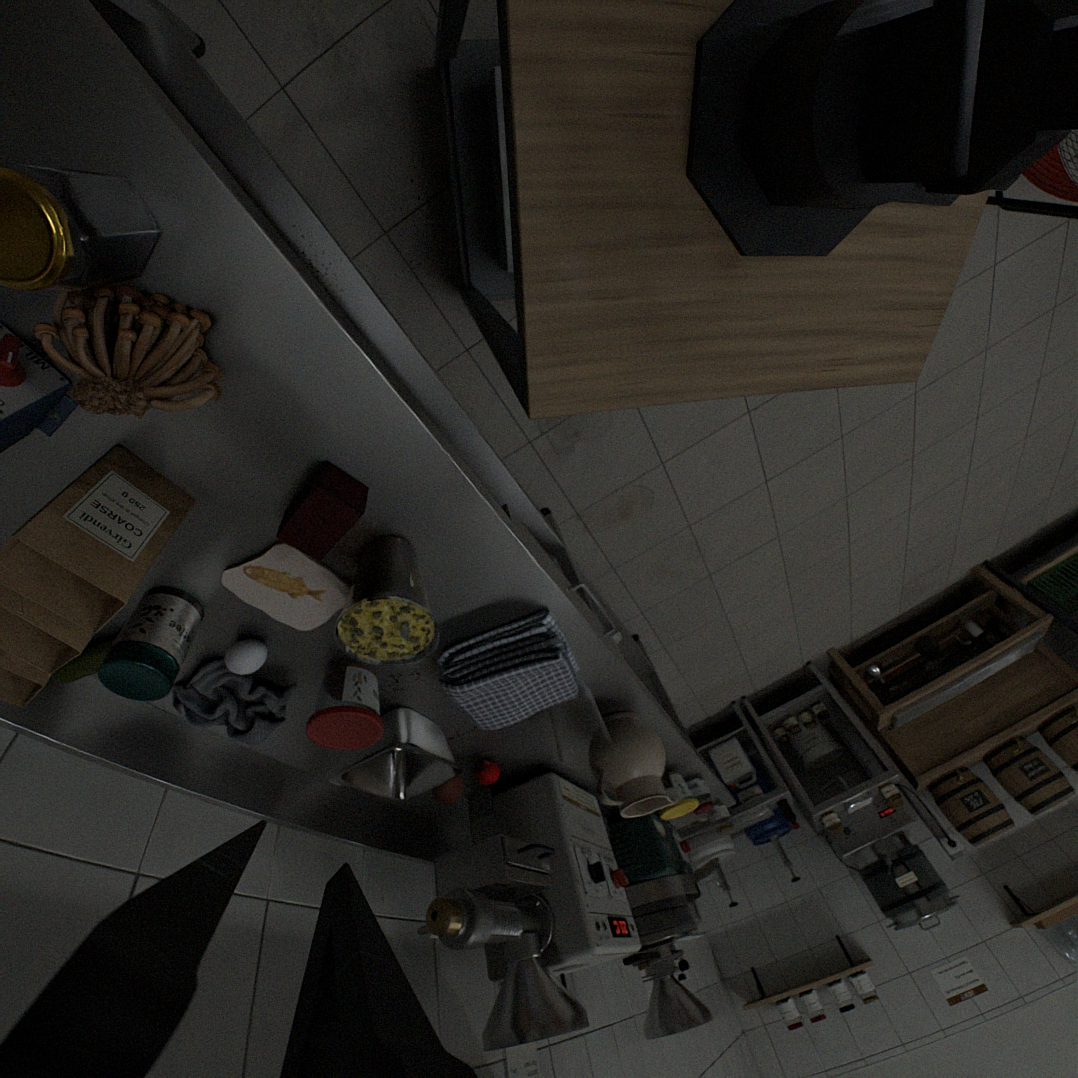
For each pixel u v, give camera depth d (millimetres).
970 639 2263
